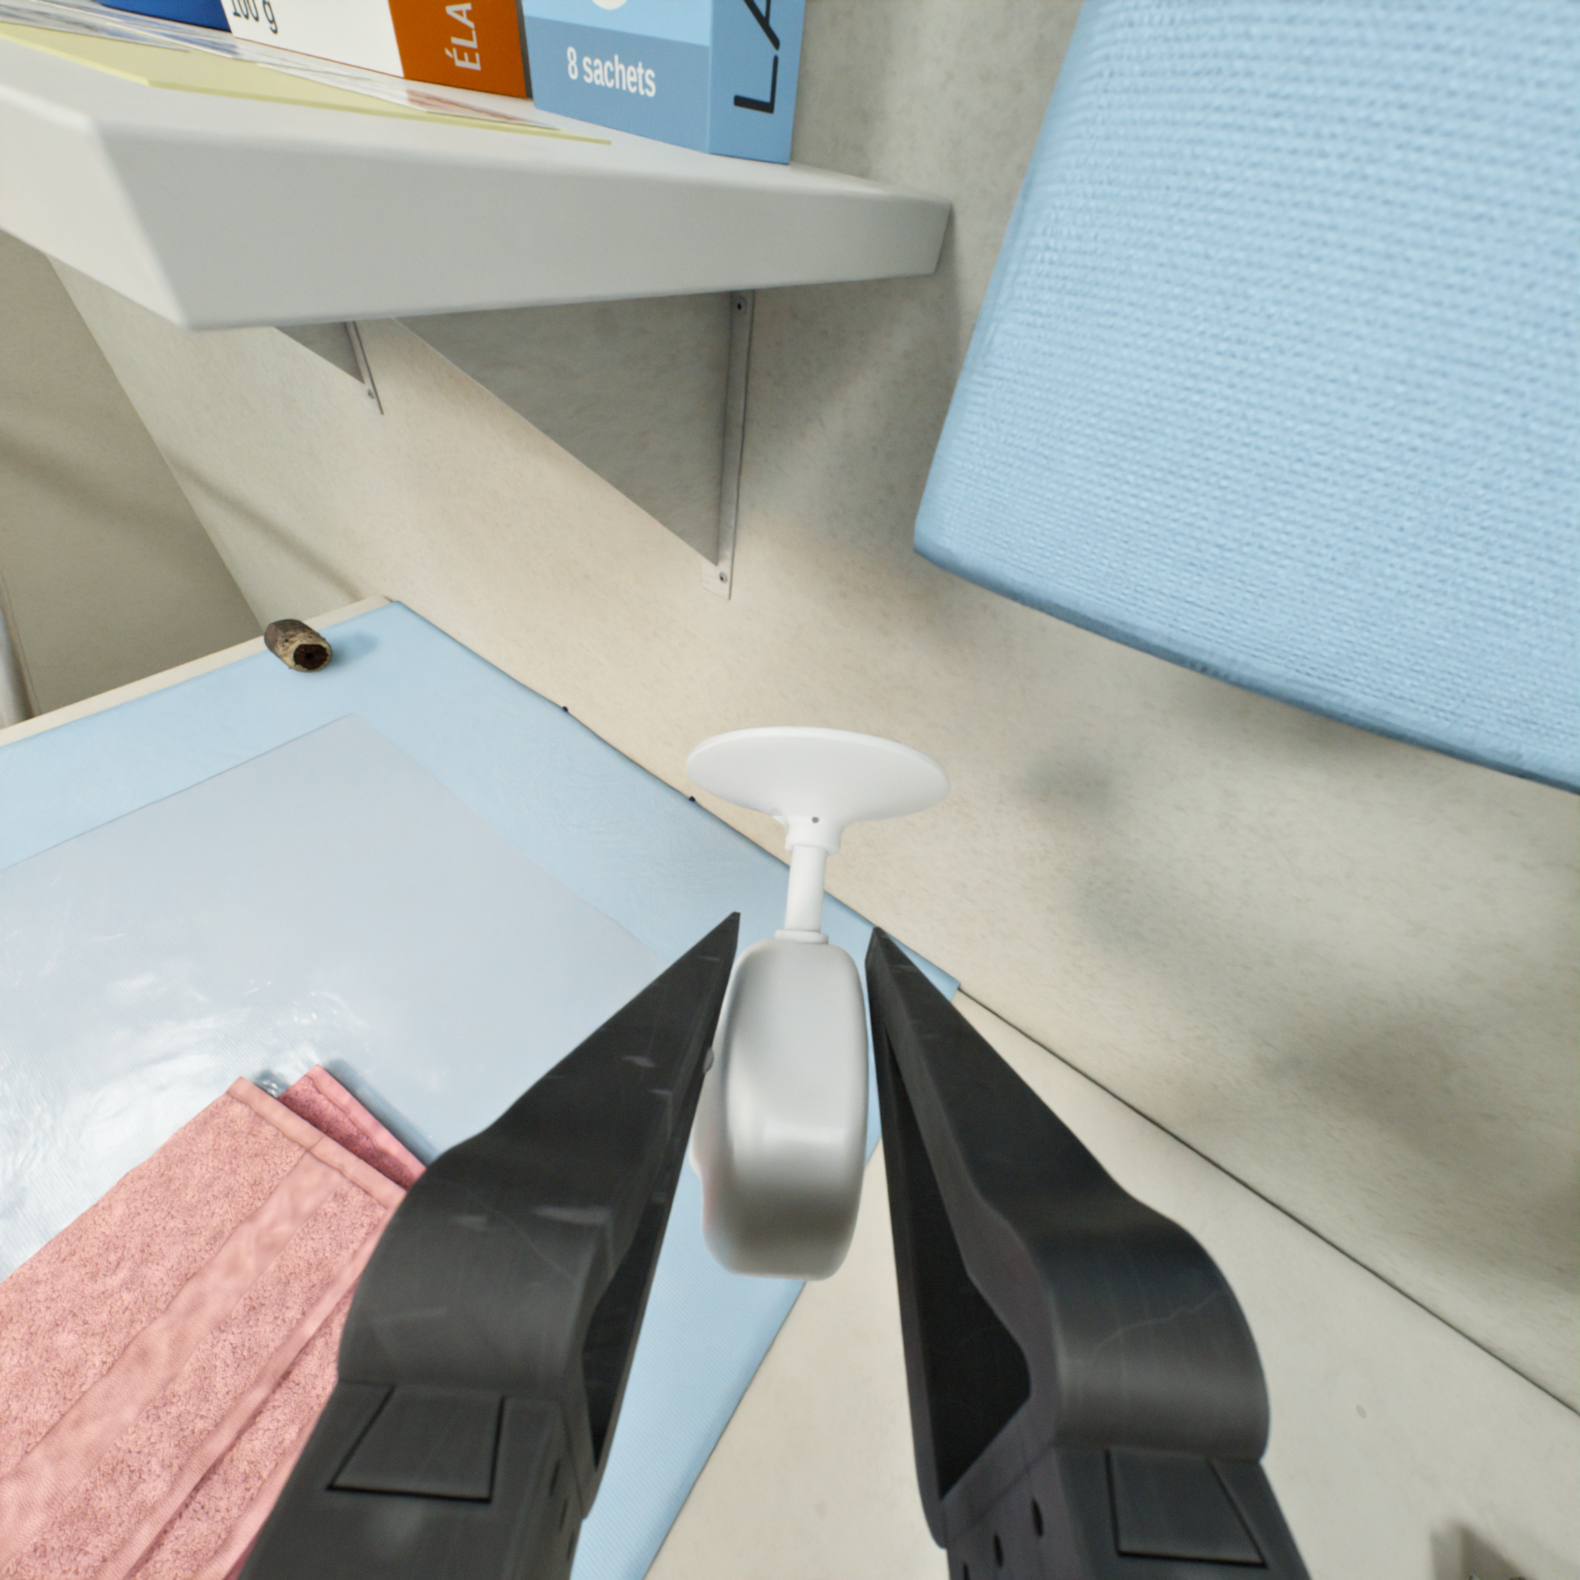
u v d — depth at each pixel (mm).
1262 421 66
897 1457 310
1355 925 286
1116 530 76
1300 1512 318
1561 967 248
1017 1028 482
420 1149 366
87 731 531
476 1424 51
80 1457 263
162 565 995
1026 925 413
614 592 472
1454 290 57
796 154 246
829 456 309
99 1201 321
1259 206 60
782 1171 101
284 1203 329
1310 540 68
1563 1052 265
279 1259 314
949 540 89
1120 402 72
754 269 165
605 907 490
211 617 1084
